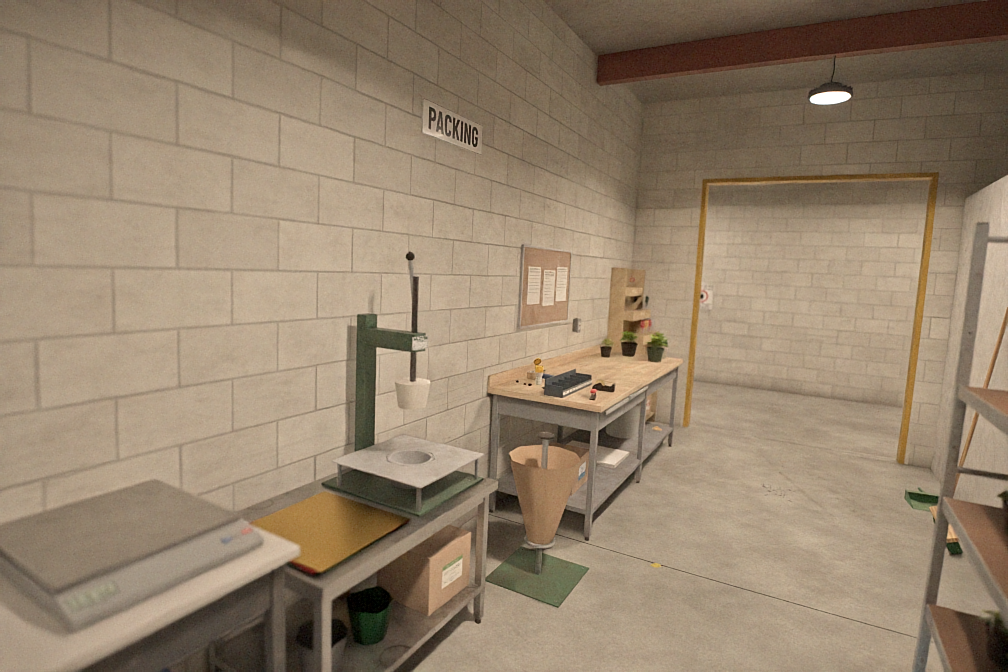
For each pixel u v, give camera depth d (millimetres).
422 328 3037
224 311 1997
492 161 3513
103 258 1633
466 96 3198
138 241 1716
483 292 3563
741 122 5709
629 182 6021
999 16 3491
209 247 1924
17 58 1404
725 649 2475
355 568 1755
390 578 2420
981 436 3762
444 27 2960
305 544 1853
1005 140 4662
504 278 3786
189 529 1400
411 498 2280
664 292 6224
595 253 5292
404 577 2374
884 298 7681
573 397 3519
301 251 2275
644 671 2318
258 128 2047
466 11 3120
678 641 2521
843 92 3916
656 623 2650
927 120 4929
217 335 1982
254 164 2048
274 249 2160
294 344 2287
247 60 1980
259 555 1429
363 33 2457
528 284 4069
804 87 5375
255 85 2019
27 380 1492
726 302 8737
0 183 1401
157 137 1736
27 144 1443
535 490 2838
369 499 2262
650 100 6056
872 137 5150
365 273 2613
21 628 1091
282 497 2254
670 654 2431
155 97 1718
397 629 2222
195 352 1914
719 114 5810
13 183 1425
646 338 5744
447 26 2982
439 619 2299
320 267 2371
